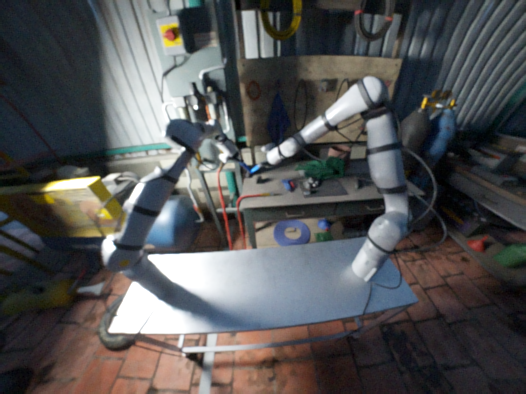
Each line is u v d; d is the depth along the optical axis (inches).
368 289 22.39
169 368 34.77
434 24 37.80
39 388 31.46
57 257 61.97
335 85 41.60
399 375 31.18
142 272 18.76
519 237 57.21
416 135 41.78
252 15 37.08
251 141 50.58
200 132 17.89
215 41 27.31
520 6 36.15
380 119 17.04
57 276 54.63
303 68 39.00
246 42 41.09
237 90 48.45
